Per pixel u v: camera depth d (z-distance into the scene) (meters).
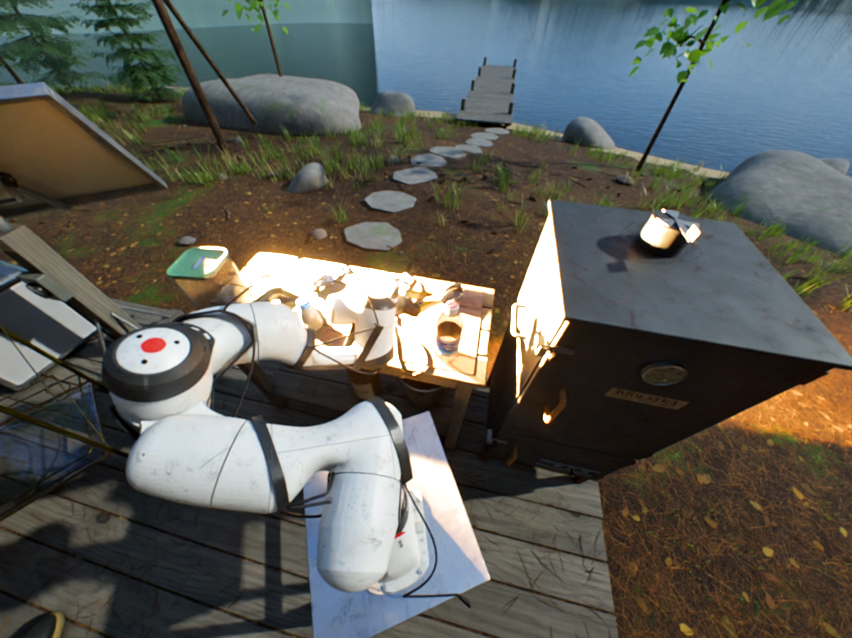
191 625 0.932
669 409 0.654
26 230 1.087
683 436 0.729
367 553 0.361
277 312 0.521
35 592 0.970
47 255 1.155
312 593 0.605
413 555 0.599
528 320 0.821
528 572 1.038
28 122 0.860
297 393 1.305
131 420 0.374
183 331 0.382
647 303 0.528
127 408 0.354
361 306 0.651
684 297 0.540
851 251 2.717
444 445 1.301
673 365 0.531
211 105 4.586
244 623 0.939
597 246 0.641
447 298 1.015
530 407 0.789
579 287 0.553
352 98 5.464
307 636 0.924
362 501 0.390
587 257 0.614
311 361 0.586
